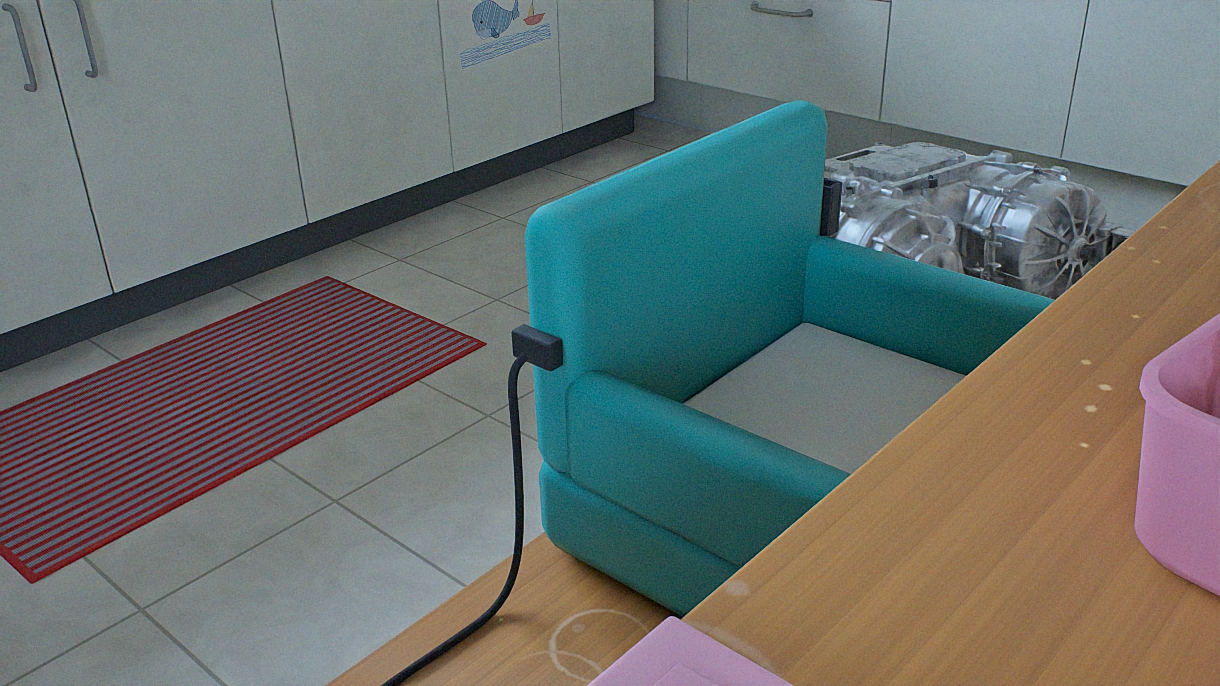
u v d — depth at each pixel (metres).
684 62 2.988
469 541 1.532
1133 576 0.326
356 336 2.062
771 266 0.862
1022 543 0.341
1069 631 0.307
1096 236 1.979
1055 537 0.343
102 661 1.344
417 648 0.725
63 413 1.843
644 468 0.691
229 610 1.419
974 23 2.409
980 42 2.416
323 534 1.553
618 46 2.840
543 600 0.763
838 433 0.769
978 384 0.424
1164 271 0.509
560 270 0.680
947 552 0.338
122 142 1.943
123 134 1.940
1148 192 2.357
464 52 2.461
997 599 0.319
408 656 0.719
